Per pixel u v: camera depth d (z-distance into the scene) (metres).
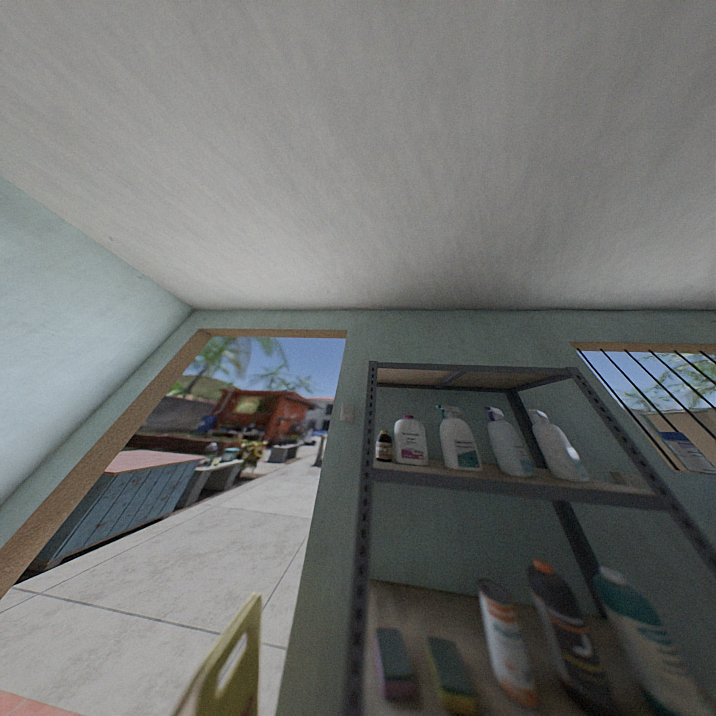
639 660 0.363
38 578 1.001
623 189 0.674
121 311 1.159
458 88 0.502
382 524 0.683
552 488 0.459
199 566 1.161
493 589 0.442
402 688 0.339
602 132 0.555
